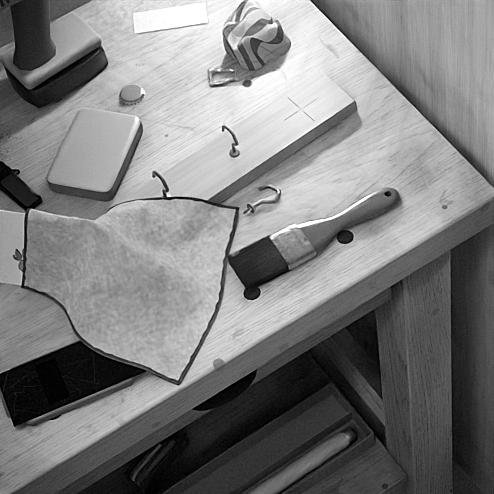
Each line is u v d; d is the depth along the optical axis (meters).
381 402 2.243
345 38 1.778
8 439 1.486
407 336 1.824
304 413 2.220
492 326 1.969
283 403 2.236
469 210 1.614
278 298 1.563
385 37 1.784
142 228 1.587
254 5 1.772
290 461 2.174
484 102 1.637
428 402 1.988
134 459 2.197
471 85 1.644
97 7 1.839
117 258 1.523
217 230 1.618
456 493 2.396
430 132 1.683
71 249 1.538
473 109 1.672
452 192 1.630
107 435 1.484
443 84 1.708
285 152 1.666
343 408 2.220
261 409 2.232
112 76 1.768
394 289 1.767
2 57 1.734
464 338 2.089
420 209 1.619
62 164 1.664
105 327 1.533
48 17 1.687
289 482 2.134
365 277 1.575
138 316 1.542
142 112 1.731
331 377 2.345
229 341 1.536
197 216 1.616
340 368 2.283
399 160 1.662
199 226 1.615
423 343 1.862
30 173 1.689
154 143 1.702
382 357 1.957
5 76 1.781
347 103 1.692
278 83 1.743
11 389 1.509
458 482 2.407
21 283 1.587
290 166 1.668
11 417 1.490
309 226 1.600
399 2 1.697
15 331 1.562
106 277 1.525
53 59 1.725
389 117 1.700
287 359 1.711
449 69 1.672
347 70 1.747
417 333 1.834
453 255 1.960
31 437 1.486
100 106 1.741
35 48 1.702
